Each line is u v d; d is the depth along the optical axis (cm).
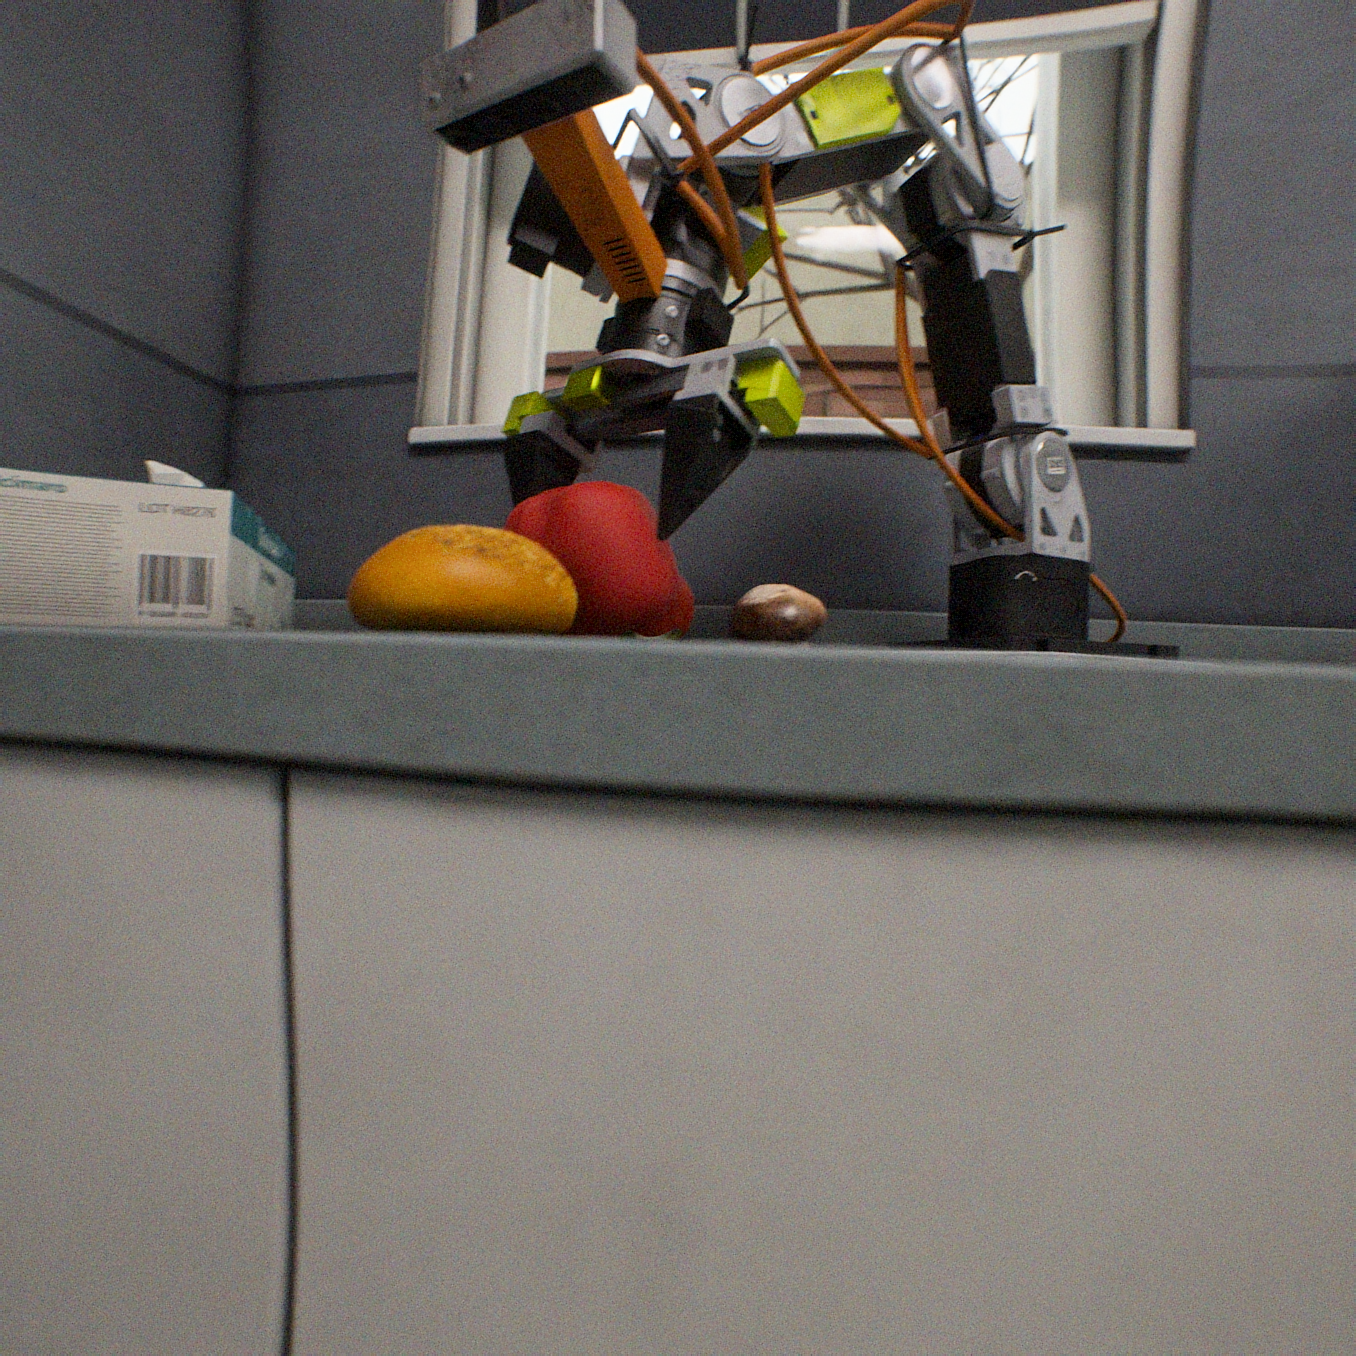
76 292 55.5
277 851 15.2
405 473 70.1
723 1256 13.7
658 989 13.8
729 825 13.6
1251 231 58.3
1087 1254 12.6
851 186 43.5
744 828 13.6
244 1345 15.3
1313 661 55.8
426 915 14.5
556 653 13.5
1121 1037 12.5
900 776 12.6
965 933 13.0
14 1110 16.2
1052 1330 12.7
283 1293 15.4
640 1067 13.9
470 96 23.4
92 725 15.2
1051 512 42.3
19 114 51.8
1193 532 59.3
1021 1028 12.8
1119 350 72.2
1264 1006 12.1
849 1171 13.3
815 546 64.3
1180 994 12.4
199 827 15.4
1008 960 12.8
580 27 20.8
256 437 72.7
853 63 65.7
